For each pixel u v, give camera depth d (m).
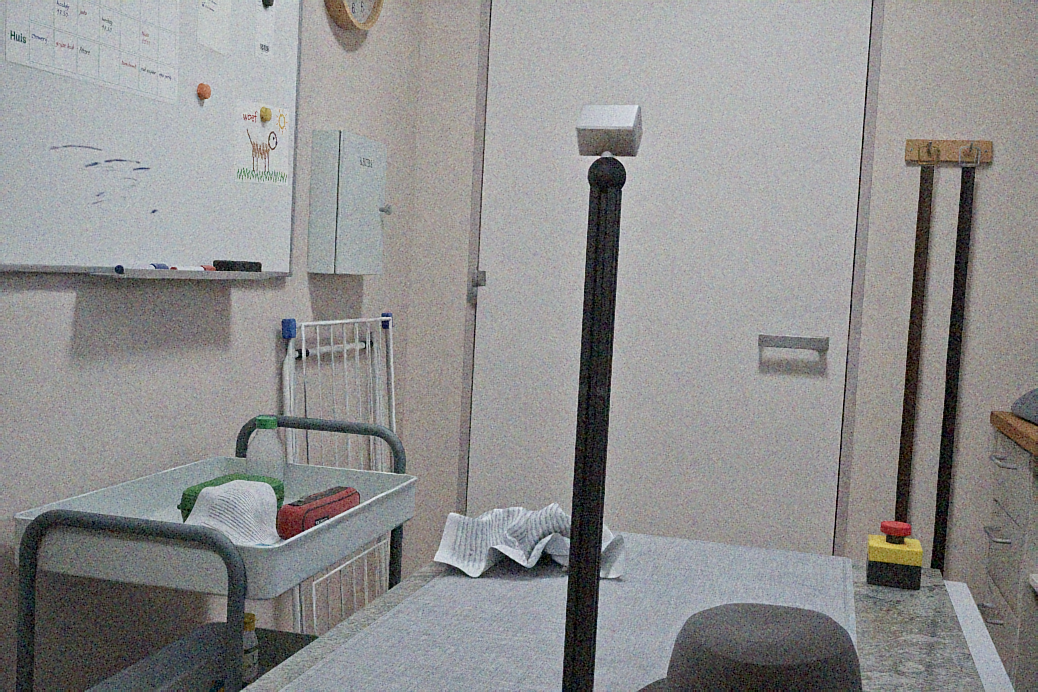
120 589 1.765
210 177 1.919
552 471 2.888
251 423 1.957
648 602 1.356
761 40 2.702
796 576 1.514
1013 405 2.468
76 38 1.549
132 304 1.745
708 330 2.770
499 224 2.890
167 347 1.850
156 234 1.772
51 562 1.444
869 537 1.539
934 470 2.653
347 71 2.480
